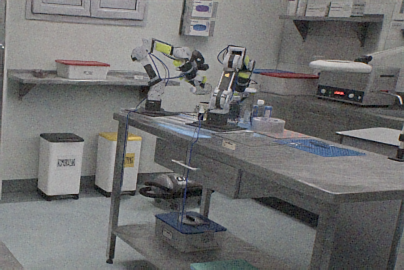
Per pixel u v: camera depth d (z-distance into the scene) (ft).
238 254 10.304
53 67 14.853
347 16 14.684
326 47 16.009
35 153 15.290
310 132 14.056
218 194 16.419
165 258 9.883
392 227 9.955
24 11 14.181
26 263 11.043
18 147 15.056
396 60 14.259
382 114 13.239
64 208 14.295
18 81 13.637
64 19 14.595
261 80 15.617
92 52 15.168
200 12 15.802
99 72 14.267
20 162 15.190
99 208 14.483
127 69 15.701
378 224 10.132
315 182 6.728
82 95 15.381
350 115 12.913
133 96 15.995
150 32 15.678
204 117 10.628
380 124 12.443
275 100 14.838
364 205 10.288
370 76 13.409
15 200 14.632
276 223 14.363
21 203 14.437
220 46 16.671
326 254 6.660
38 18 14.328
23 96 14.503
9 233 12.454
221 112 9.090
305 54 16.644
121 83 14.390
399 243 9.896
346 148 8.560
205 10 15.902
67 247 11.931
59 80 13.721
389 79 13.613
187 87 16.606
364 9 14.983
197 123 9.264
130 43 15.531
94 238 12.515
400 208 9.807
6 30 12.580
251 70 9.912
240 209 15.232
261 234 13.529
